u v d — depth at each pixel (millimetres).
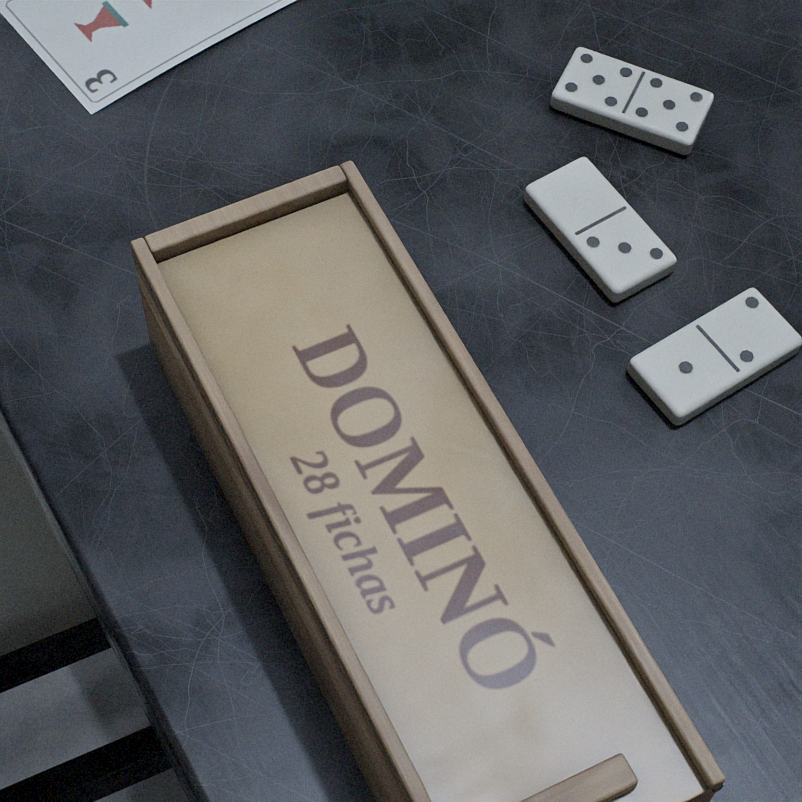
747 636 449
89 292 501
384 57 551
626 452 477
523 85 546
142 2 559
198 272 449
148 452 474
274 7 560
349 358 436
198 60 549
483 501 415
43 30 553
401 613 400
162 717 434
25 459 474
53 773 1001
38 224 514
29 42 551
